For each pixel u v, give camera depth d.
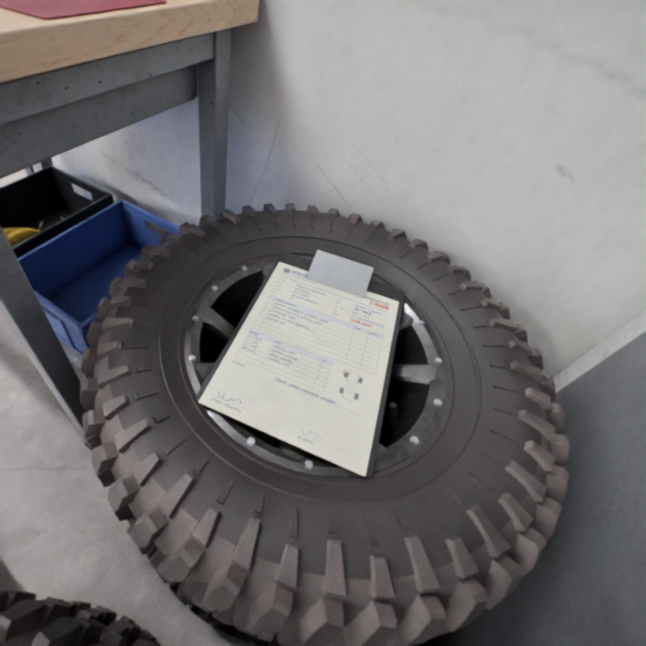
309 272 0.622
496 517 0.356
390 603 0.315
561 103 0.498
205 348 0.566
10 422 0.957
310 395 0.465
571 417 0.569
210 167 0.798
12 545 0.774
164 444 0.387
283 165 0.807
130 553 0.777
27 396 1.010
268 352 0.508
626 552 0.378
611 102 0.472
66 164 1.309
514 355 0.497
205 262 0.618
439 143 0.609
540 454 0.397
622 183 0.511
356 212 0.774
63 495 0.846
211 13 0.542
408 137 0.631
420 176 0.658
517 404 0.445
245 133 0.813
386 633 0.304
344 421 0.443
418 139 0.624
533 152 0.546
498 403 0.450
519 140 0.547
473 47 0.515
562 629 0.404
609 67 0.456
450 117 0.579
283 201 0.865
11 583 0.731
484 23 0.494
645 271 0.555
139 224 1.110
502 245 0.647
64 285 1.046
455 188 0.636
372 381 0.485
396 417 0.520
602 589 0.383
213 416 0.451
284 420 0.440
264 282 0.606
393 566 0.324
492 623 0.510
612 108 0.474
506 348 0.505
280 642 0.359
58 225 0.997
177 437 0.397
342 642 0.342
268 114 0.754
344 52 0.609
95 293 1.037
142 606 0.718
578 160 0.523
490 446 0.411
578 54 0.464
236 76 0.744
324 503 0.368
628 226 0.535
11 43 0.346
